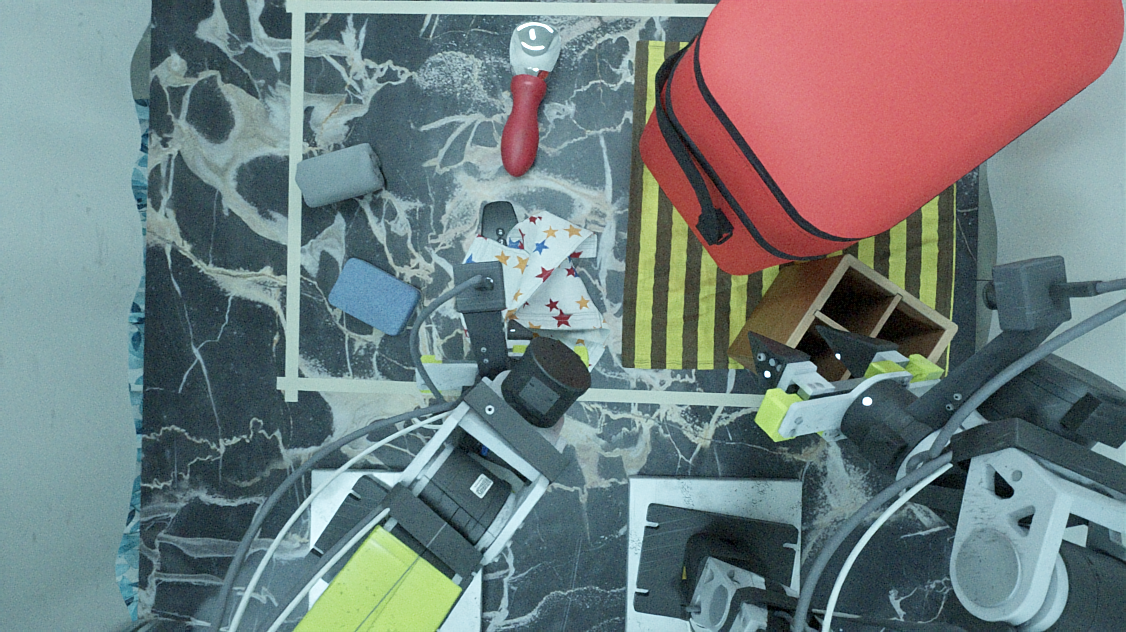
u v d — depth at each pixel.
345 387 0.659
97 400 0.612
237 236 0.659
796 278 0.590
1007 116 0.392
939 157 0.390
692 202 0.585
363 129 0.659
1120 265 0.511
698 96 0.425
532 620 0.659
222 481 0.659
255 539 0.659
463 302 0.396
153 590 0.659
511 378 0.408
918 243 0.658
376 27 0.659
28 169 0.526
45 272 0.540
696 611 0.556
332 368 0.659
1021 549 0.253
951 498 0.316
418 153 0.659
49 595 0.572
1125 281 0.258
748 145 0.406
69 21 0.575
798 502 0.646
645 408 0.659
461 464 0.360
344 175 0.606
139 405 0.918
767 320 0.593
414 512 0.337
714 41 0.398
